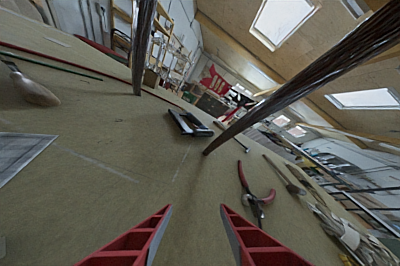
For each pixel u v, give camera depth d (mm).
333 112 3180
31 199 81
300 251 175
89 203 95
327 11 1309
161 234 56
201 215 138
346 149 4473
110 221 93
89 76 272
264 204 216
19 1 582
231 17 2130
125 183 123
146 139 200
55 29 453
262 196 247
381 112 2233
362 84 1907
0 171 84
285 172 520
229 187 212
